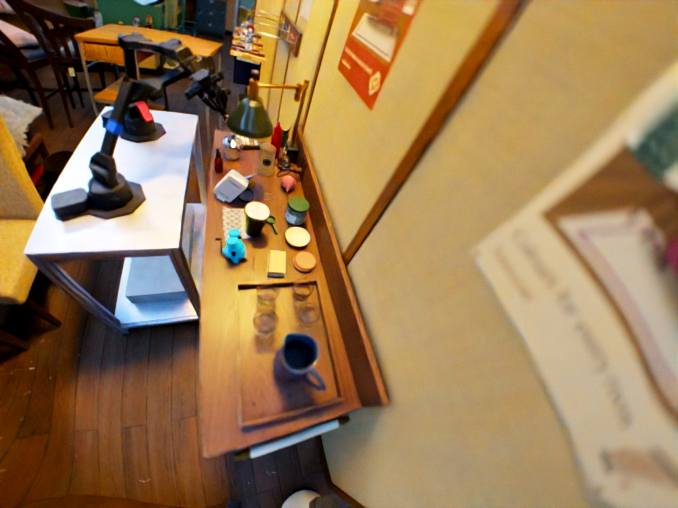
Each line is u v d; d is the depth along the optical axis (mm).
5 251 703
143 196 763
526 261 292
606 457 176
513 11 259
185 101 2666
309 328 746
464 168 375
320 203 927
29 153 1053
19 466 632
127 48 615
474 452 353
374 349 651
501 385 320
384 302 601
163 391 1067
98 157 601
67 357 939
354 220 739
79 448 744
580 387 225
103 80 1624
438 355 437
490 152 332
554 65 235
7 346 802
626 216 190
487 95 326
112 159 619
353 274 756
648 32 142
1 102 888
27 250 501
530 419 276
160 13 2423
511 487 281
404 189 517
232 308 694
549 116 253
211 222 845
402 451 534
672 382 138
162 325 1248
